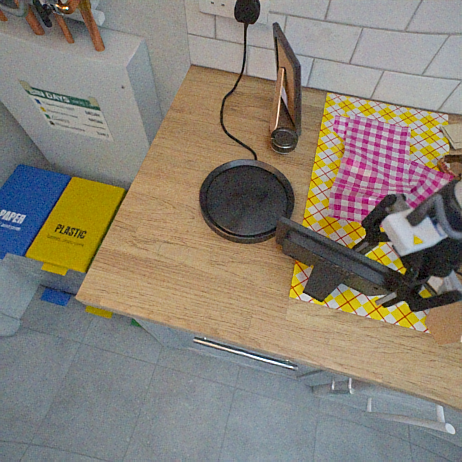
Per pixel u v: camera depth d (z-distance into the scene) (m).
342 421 1.266
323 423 1.261
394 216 0.303
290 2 0.642
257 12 0.640
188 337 0.959
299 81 0.587
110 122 0.918
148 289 0.552
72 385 1.296
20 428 1.238
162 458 1.197
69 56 0.754
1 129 1.103
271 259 0.584
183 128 0.722
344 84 0.762
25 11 0.680
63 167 1.208
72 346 1.362
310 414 1.273
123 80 0.773
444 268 0.342
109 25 0.792
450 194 0.309
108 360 1.341
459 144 0.715
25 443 1.219
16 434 1.231
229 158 0.687
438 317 0.506
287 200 0.626
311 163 0.687
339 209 0.632
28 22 0.751
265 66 0.772
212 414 1.263
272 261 0.582
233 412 1.268
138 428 1.236
